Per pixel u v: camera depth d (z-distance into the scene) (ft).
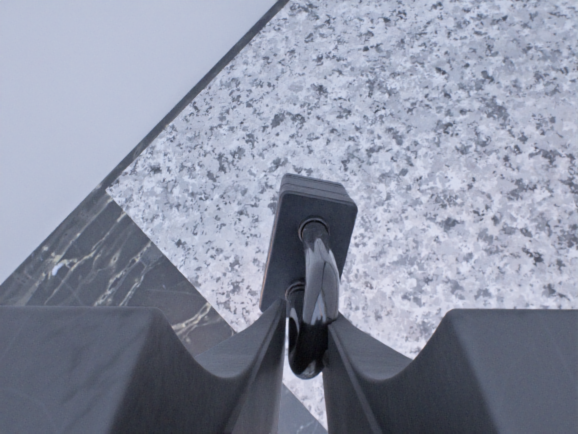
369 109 1.727
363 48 1.828
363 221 1.583
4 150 1.513
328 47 1.874
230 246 1.680
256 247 1.653
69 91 1.552
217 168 1.811
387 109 1.708
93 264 1.811
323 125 1.754
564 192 1.447
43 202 1.781
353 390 0.213
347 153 1.688
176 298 1.670
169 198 1.821
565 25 1.640
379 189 1.608
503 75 1.635
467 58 1.695
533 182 1.482
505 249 1.434
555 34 1.638
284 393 1.460
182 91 1.959
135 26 1.580
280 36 1.958
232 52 2.002
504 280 1.404
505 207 1.478
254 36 2.001
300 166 1.719
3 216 1.682
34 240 1.875
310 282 0.356
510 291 1.390
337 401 0.289
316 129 1.756
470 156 1.565
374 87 1.754
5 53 1.317
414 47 1.769
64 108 1.580
